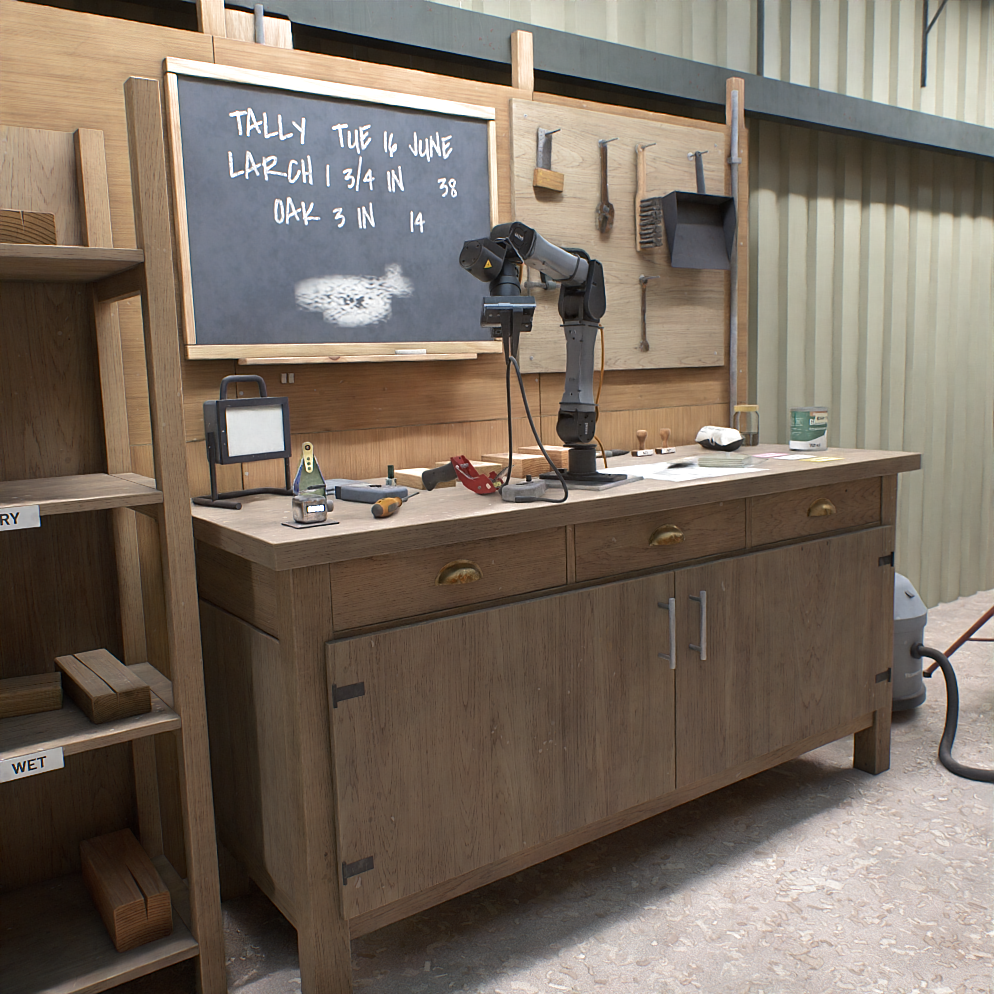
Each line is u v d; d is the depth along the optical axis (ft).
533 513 5.792
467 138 7.735
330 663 5.163
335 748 5.229
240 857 6.376
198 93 6.472
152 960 5.500
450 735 5.669
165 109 6.413
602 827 6.626
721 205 9.455
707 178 9.362
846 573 7.837
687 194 9.015
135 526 6.398
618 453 8.672
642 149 8.835
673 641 6.505
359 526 5.276
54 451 6.198
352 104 7.128
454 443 8.008
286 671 5.237
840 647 7.886
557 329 8.455
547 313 8.374
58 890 6.284
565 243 8.416
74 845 6.505
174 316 5.214
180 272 6.514
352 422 7.440
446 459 7.977
